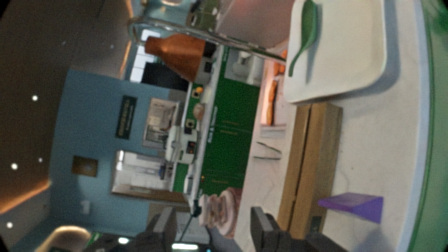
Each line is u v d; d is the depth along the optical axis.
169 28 0.477
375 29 0.192
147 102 4.637
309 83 0.307
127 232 4.328
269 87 0.852
